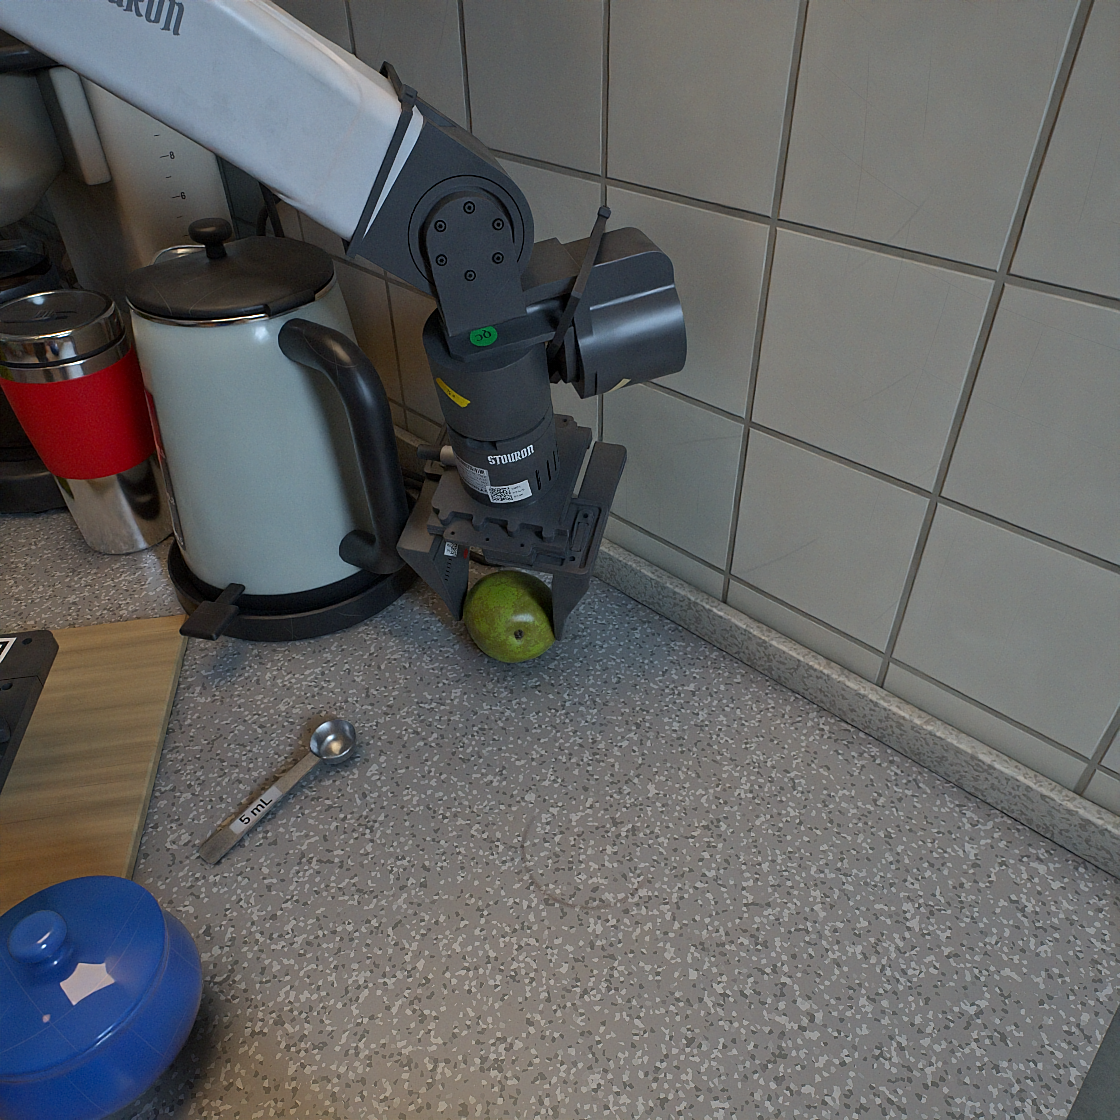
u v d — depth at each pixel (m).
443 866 0.458
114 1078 0.339
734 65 0.401
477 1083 0.377
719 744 0.517
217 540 0.560
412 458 0.743
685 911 0.436
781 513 0.503
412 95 0.336
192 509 0.556
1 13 0.293
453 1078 0.379
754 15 0.385
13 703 0.525
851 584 0.491
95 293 0.609
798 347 0.445
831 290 0.418
